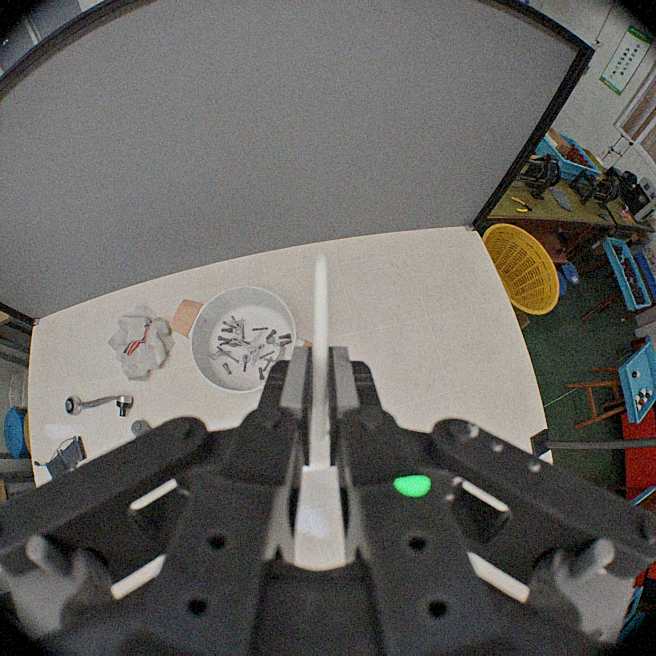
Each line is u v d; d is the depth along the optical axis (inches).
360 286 24.62
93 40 4.18
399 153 16.91
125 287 23.93
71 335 22.02
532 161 34.57
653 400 32.35
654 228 47.99
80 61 4.75
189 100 9.91
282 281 24.56
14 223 10.29
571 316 64.38
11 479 28.55
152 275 23.71
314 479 19.19
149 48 6.20
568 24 33.87
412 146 16.34
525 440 20.14
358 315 23.70
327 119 13.45
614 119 45.90
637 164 45.53
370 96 12.18
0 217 8.94
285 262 25.22
